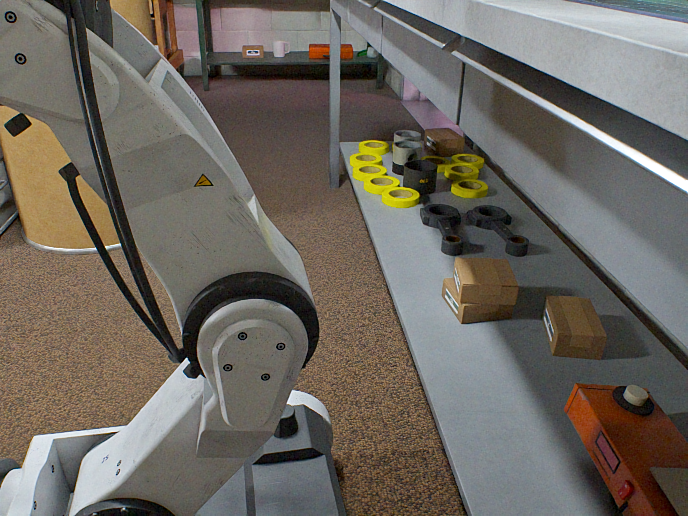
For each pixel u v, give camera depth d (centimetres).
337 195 248.3
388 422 129.9
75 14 41.8
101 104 44.2
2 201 210.8
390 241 165.6
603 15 43.9
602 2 53.5
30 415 129.2
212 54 451.0
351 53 437.4
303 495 89.1
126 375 142.3
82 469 75.7
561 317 121.8
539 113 49.3
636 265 36.5
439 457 121.0
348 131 335.3
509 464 94.1
